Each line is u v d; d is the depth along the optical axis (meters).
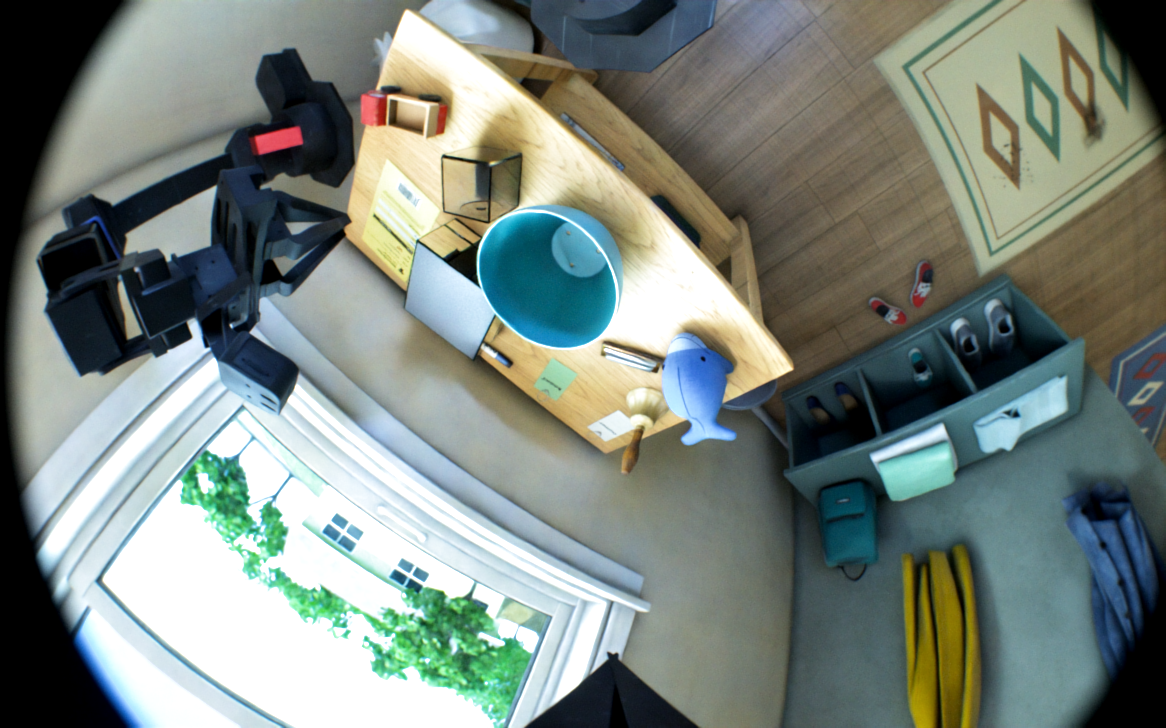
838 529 0.941
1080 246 0.538
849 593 0.881
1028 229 0.626
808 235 0.988
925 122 0.622
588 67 0.299
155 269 0.090
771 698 0.723
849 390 1.222
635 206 0.404
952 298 0.900
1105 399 0.439
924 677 0.449
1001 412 0.632
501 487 0.607
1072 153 0.408
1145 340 0.476
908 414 1.123
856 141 0.750
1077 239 0.534
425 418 0.573
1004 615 0.437
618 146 0.827
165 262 0.095
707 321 0.481
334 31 0.497
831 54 0.621
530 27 0.733
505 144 0.392
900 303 0.999
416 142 0.416
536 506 0.634
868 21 0.519
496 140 0.390
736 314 0.459
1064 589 0.331
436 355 0.643
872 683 0.601
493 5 0.616
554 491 0.676
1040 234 0.609
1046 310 0.727
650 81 0.834
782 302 1.174
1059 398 0.509
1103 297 0.555
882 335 1.102
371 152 0.442
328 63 0.566
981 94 0.488
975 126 0.552
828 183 0.861
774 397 1.472
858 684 0.629
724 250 0.932
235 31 0.285
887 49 0.547
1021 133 0.482
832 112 0.726
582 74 0.761
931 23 0.439
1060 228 0.557
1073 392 0.493
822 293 1.096
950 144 0.623
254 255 0.152
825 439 1.418
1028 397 0.565
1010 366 0.809
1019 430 0.589
